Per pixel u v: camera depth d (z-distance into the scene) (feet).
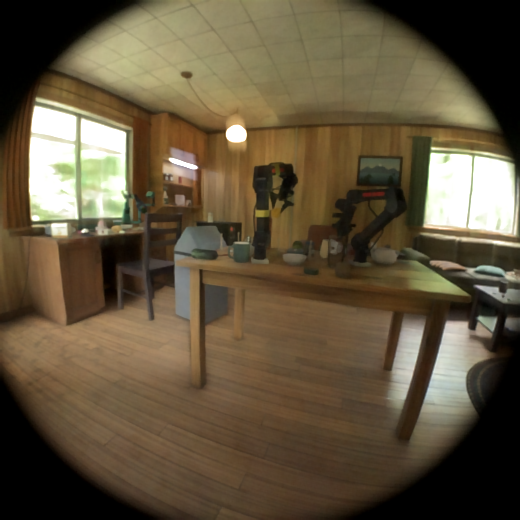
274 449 3.180
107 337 5.882
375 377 4.798
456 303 9.245
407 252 10.088
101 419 3.418
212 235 7.124
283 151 12.493
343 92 8.193
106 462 2.700
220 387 4.437
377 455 3.014
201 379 4.360
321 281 3.163
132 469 2.680
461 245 9.611
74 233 7.227
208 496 2.458
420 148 10.121
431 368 2.970
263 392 4.355
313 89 8.178
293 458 3.037
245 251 3.898
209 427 3.513
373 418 3.716
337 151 11.613
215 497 2.452
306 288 3.457
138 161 10.056
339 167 11.706
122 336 5.999
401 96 7.894
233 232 12.151
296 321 7.405
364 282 3.058
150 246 6.776
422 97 7.676
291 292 3.542
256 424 3.621
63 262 5.894
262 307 8.386
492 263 9.172
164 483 2.559
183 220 14.079
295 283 3.500
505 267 8.898
